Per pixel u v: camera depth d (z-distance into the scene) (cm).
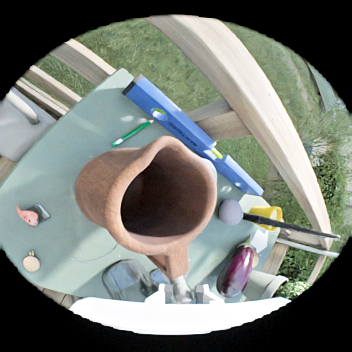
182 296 16.5
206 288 17.0
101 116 25.9
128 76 27.8
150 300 14.7
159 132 32.0
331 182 226.8
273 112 25.4
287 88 344.0
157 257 17.9
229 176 41.7
